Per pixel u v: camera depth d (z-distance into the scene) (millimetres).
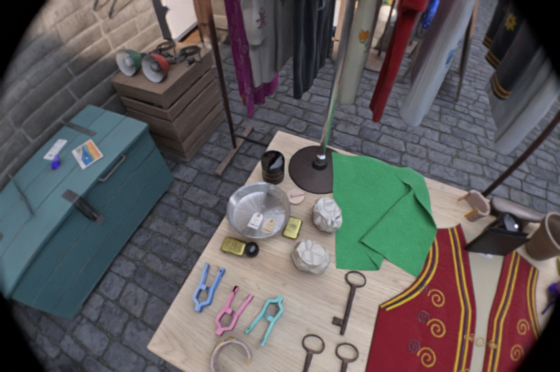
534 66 632
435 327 489
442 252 578
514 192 1565
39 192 969
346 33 407
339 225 578
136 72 1343
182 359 462
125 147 1108
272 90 1295
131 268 1289
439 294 525
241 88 1100
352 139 1807
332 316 510
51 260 920
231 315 502
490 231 517
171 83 1276
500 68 644
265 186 647
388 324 495
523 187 1589
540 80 589
